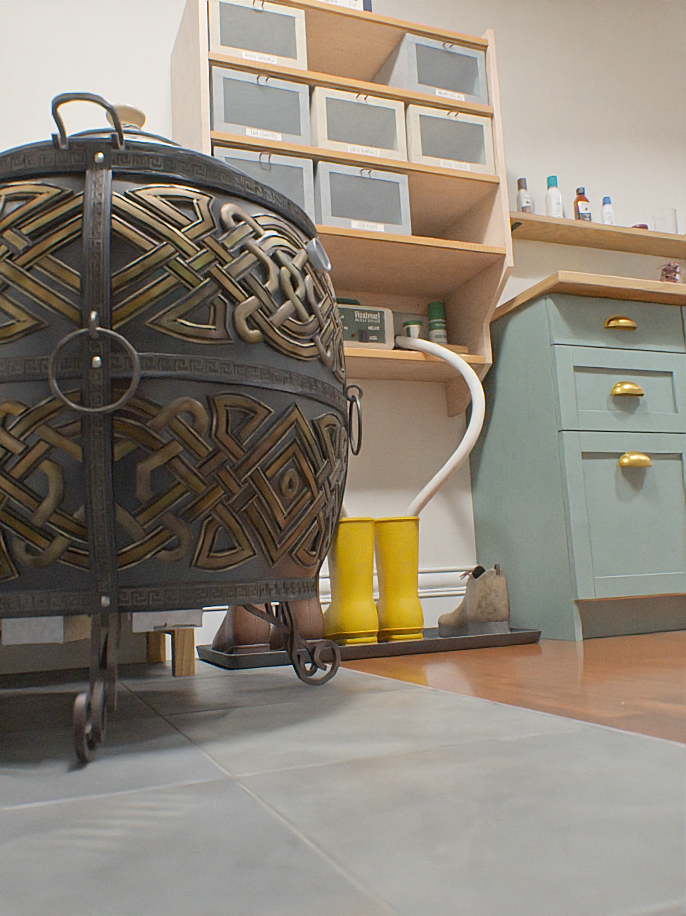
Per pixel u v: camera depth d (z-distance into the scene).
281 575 1.044
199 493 0.928
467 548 2.318
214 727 0.995
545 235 2.544
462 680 1.317
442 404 2.364
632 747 0.773
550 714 0.964
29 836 0.587
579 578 1.912
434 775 0.703
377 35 2.112
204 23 1.874
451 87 2.328
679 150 2.889
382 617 1.892
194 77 1.913
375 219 2.190
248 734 0.937
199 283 0.949
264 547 1.000
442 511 2.308
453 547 2.302
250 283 0.988
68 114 2.094
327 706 1.114
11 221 0.931
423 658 1.692
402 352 2.082
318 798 0.648
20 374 0.891
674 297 2.117
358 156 1.969
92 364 0.891
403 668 1.528
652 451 2.055
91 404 0.885
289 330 1.030
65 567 0.908
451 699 1.120
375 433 2.270
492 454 2.247
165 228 0.948
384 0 2.520
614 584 1.946
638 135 2.827
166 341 0.923
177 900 0.453
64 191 0.947
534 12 2.741
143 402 0.901
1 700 1.356
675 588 2.012
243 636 1.711
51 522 0.896
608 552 1.964
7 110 2.038
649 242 2.642
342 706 1.107
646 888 0.437
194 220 0.975
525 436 2.102
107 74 2.150
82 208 0.934
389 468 2.268
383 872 0.479
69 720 1.107
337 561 1.845
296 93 1.988
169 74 2.216
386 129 2.141
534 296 2.055
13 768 0.819
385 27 2.082
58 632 1.134
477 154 2.202
